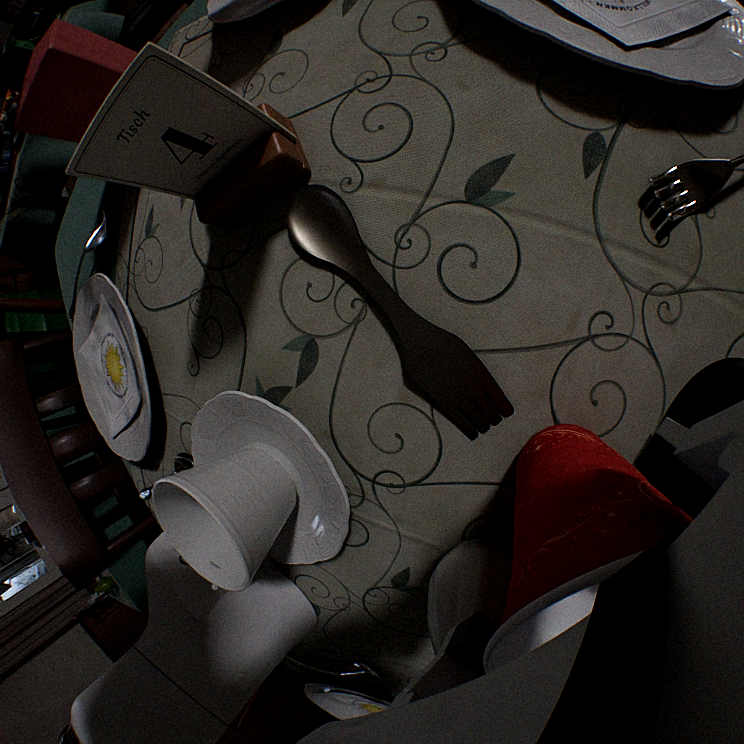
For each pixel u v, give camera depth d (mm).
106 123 66
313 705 1497
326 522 187
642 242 102
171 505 160
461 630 80
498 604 117
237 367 200
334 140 139
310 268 163
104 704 84
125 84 56
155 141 91
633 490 65
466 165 123
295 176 145
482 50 98
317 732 60
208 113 92
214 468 153
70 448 326
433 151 126
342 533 177
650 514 52
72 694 523
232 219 162
